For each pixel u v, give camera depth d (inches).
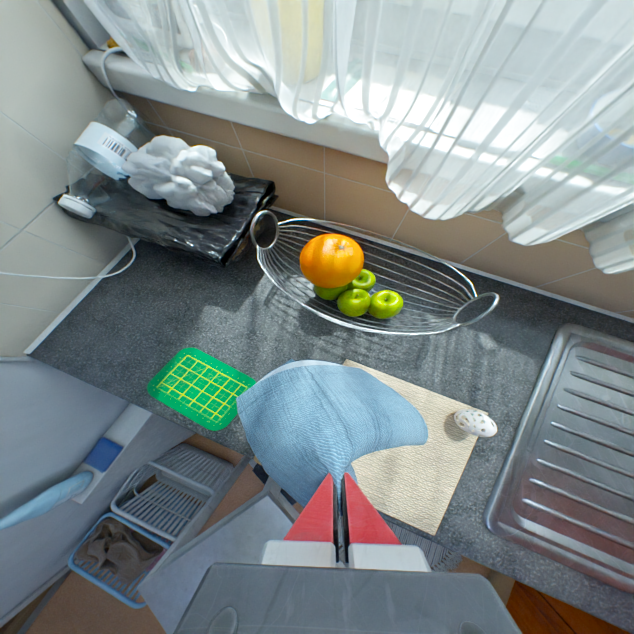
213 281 15.55
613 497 12.03
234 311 14.94
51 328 14.86
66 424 20.62
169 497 39.73
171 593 17.33
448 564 39.14
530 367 13.57
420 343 14.10
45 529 26.29
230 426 13.12
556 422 13.03
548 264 12.25
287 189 14.31
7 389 14.95
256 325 14.66
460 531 11.57
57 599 39.47
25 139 9.95
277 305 14.98
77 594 39.58
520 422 12.76
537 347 13.87
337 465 4.36
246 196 11.67
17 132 9.67
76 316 15.12
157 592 17.36
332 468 4.33
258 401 7.71
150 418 26.68
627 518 11.64
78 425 21.91
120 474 28.15
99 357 14.36
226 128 11.45
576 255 11.01
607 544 11.52
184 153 9.50
